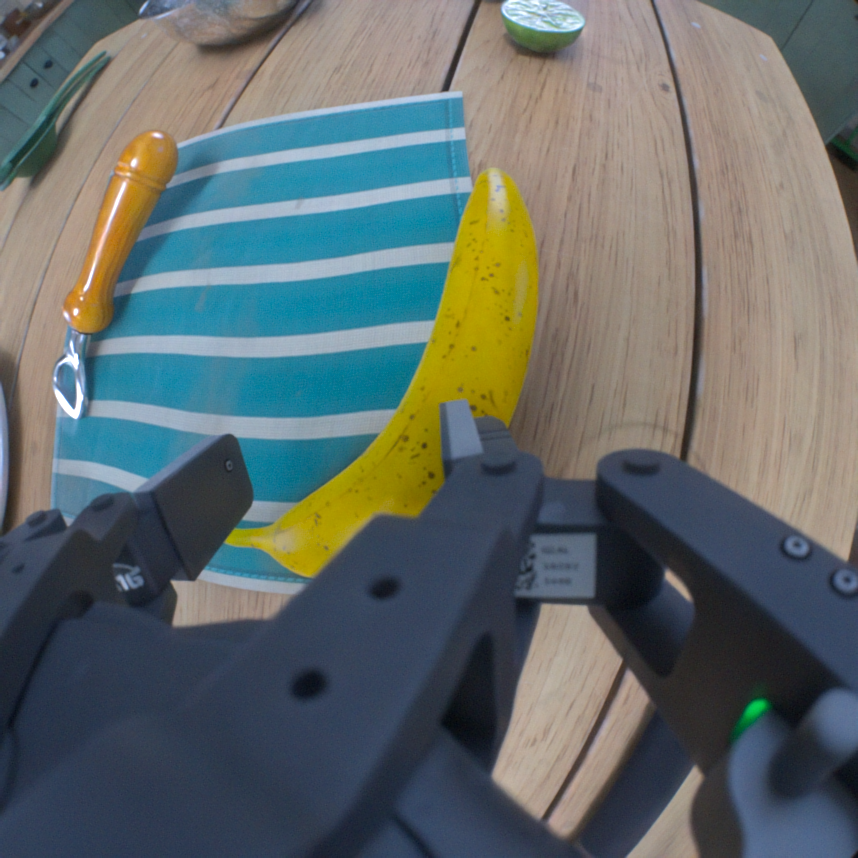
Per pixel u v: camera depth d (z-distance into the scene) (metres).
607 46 0.152
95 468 0.164
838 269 0.128
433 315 0.149
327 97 0.167
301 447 0.152
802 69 0.533
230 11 0.136
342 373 0.152
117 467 0.162
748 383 0.134
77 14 0.497
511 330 0.114
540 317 0.146
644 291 0.142
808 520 0.125
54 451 0.170
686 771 0.097
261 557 0.150
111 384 0.167
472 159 0.154
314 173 0.161
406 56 0.164
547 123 0.152
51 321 0.180
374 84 0.164
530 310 0.118
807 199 0.132
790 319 0.132
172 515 0.069
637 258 0.143
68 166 0.198
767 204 0.136
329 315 0.154
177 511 0.071
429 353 0.120
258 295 0.159
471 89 0.158
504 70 0.157
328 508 0.116
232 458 0.097
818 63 0.459
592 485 0.054
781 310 0.133
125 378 0.166
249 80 0.180
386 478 0.113
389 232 0.154
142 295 0.168
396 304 0.151
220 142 0.170
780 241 0.134
